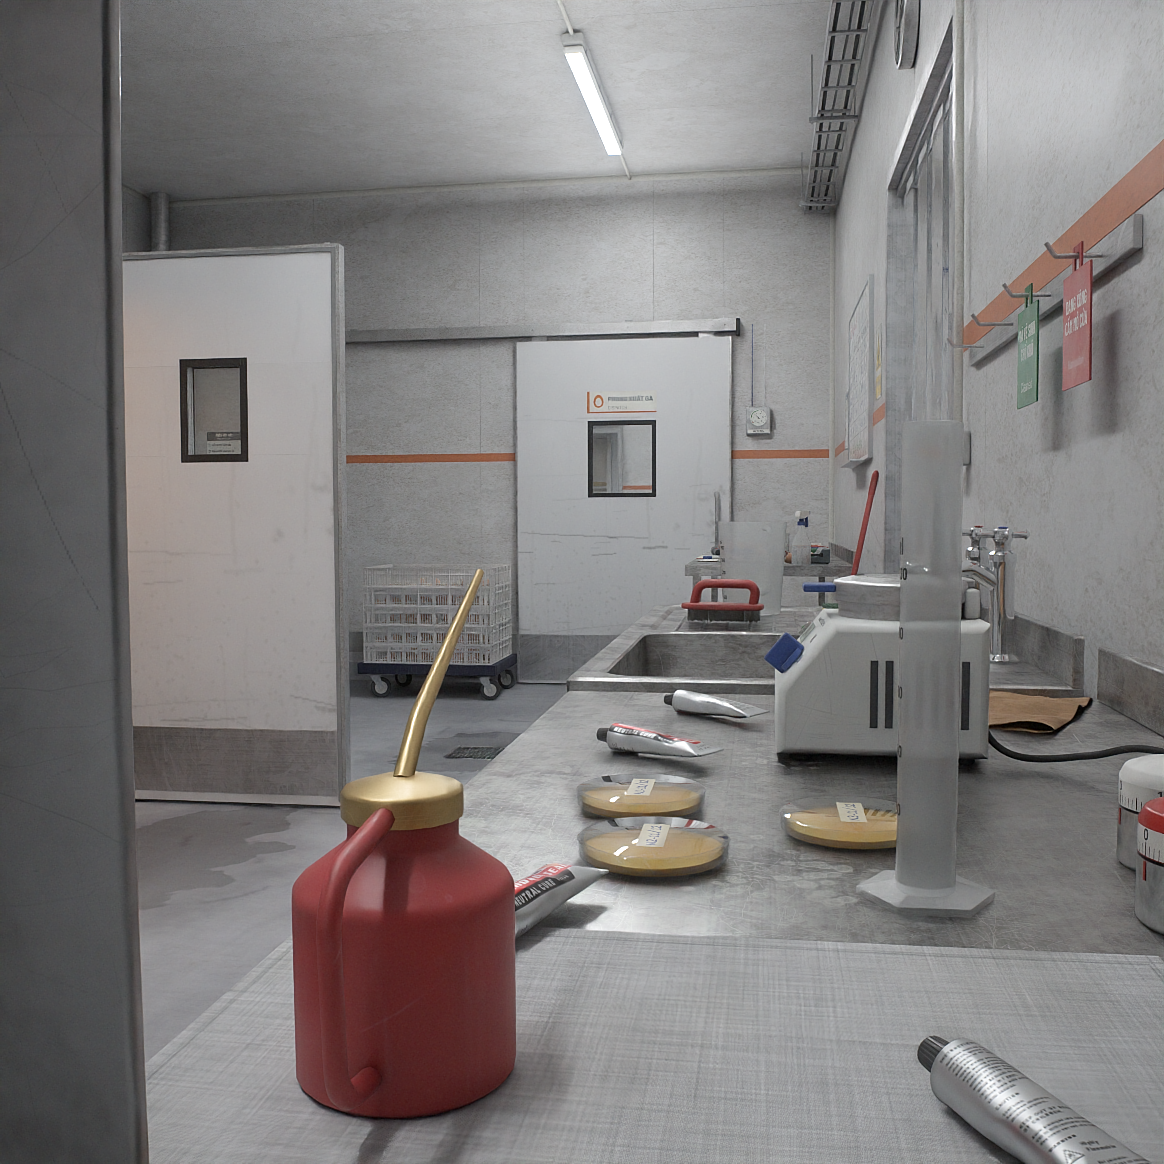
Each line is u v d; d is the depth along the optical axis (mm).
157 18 4935
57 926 83
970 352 2413
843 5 4854
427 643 6916
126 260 4310
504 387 7542
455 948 380
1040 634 1496
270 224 7739
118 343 81
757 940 540
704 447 7294
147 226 7741
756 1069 413
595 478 19191
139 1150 84
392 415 7675
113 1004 83
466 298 7550
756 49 5329
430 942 375
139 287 4309
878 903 594
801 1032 442
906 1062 416
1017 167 2007
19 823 83
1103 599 1499
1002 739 1029
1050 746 995
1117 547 1440
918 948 528
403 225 7591
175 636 4367
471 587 509
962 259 2481
